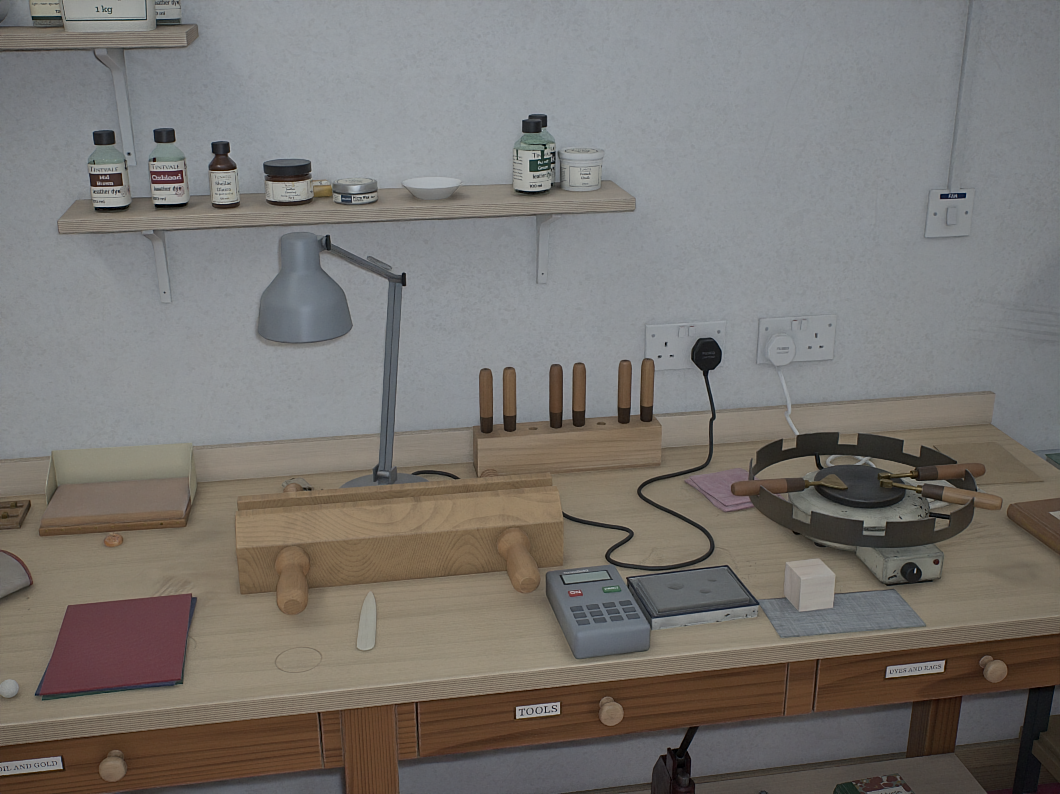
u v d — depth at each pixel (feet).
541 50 6.300
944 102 6.791
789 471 6.761
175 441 6.680
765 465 6.377
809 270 6.999
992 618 5.268
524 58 6.299
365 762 5.034
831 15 6.507
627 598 5.185
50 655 5.021
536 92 6.370
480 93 6.321
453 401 6.889
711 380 7.131
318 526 5.493
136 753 4.843
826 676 5.320
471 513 5.609
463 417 6.934
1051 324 7.409
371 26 6.110
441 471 6.722
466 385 6.869
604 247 6.731
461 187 6.407
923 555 5.494
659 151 6.598
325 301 5.169
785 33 6.496
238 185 5.920
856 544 5.542
